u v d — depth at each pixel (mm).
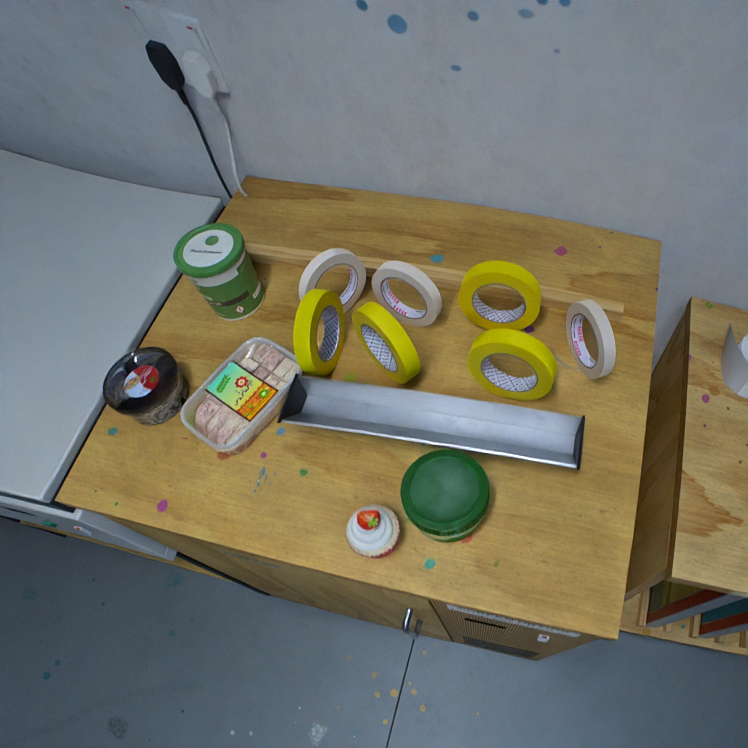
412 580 609
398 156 782
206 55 690
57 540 1579
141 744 1375
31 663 1442
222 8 643
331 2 605
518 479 655
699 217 767
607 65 598
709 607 1042
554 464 664
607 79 612
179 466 652
